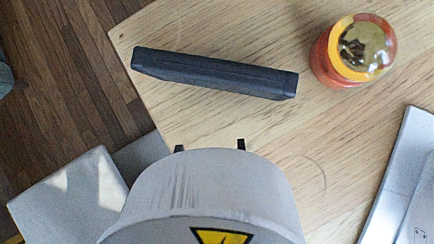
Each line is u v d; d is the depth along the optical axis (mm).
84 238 660
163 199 98
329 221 295
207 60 212
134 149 1044
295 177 297
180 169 111
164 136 310
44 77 1114
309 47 289
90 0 1078
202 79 215
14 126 1142
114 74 1080
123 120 1084
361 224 291
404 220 274
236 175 106
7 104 1142
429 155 267
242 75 210
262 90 211
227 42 298
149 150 1038
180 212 73
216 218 71
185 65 214
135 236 69
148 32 306
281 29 291
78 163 655
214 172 106
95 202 653
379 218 280
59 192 663
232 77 211
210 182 102
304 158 295
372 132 286
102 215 653
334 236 295
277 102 295
